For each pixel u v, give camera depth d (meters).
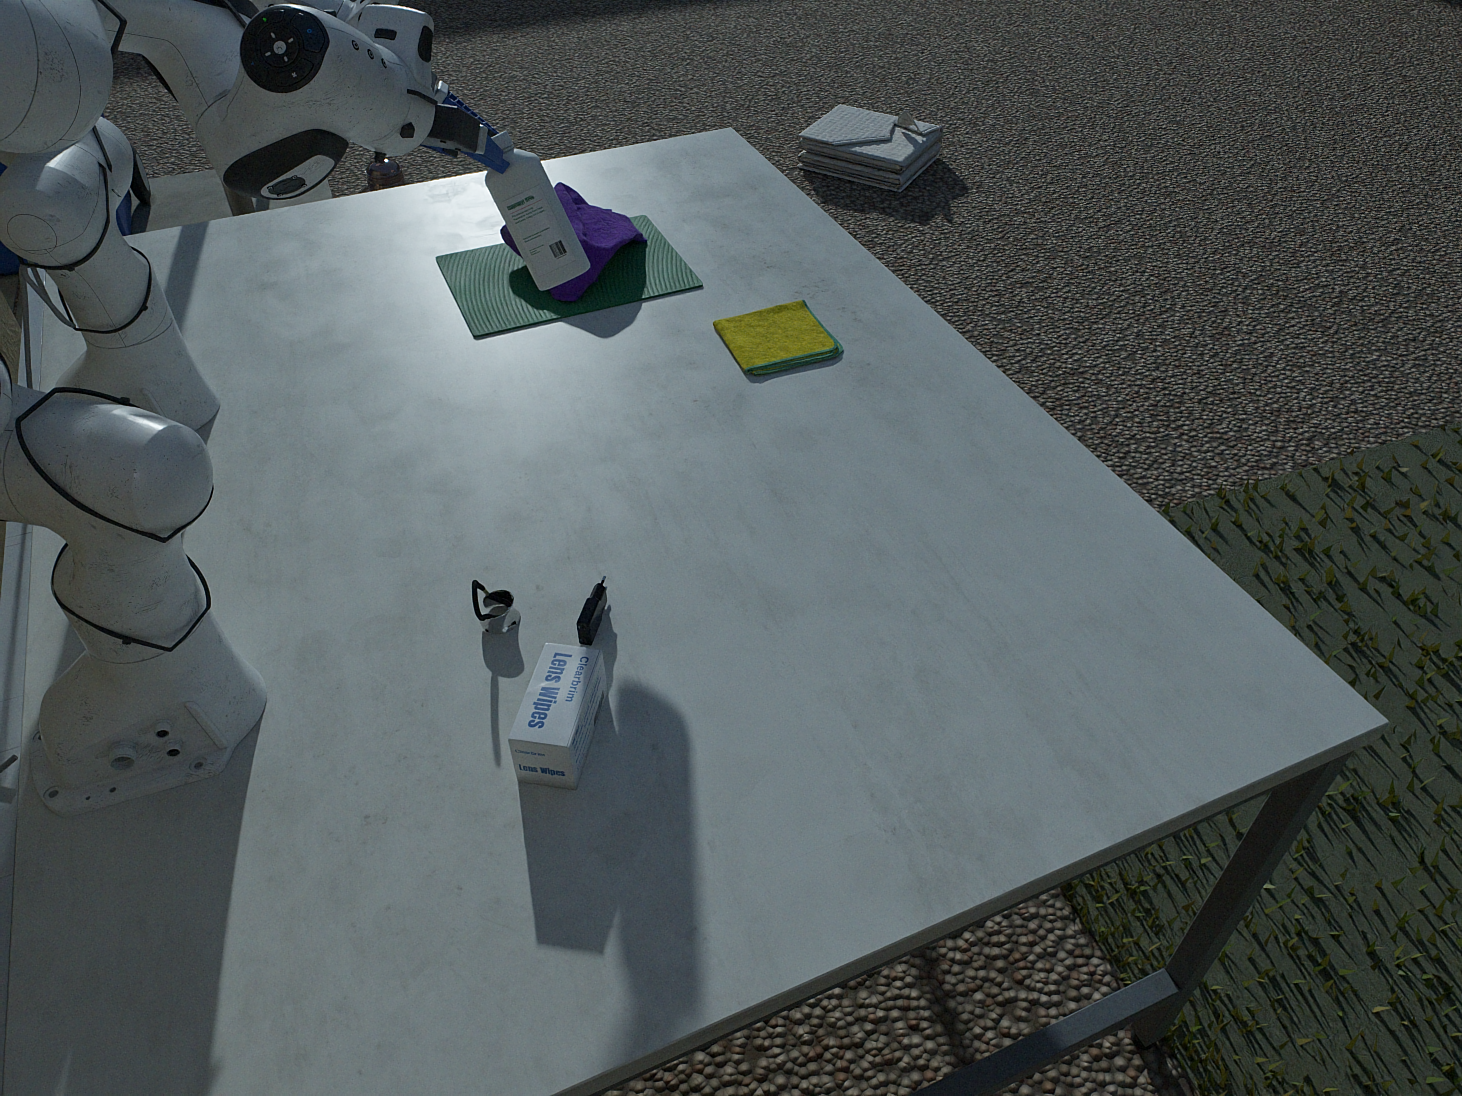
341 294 1.740
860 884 0.974
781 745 1.087
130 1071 0.857
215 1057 0.864
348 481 1.394
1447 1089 1.623
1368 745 2.086
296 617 1.218
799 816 1.026
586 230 1.798
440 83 1.256
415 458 1.429
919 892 0.968
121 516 0.842
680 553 1.293
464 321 1.679
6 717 1.119
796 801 1.039
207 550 1.299
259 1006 0.894
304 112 0.881
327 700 1.131
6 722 1.114
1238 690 1.137
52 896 0.968
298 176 0.937
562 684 1.056
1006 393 1.534
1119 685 1.143
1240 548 2.494
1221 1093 1.619
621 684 1.145
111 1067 0.859
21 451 0.838
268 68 0.851
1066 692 1.136
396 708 1.123
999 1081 1.423
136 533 0.859
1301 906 1.840
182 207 3.779
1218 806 1.053
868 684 1.145
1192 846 1.925
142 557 0.904
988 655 1.174
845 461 1.422
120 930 0.944
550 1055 0.865
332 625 1.209
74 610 0.940
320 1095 0.843
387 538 1.314
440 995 0.901
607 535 1.317
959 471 1.406
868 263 1.811
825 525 1.329
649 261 1.810
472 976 0.913
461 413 1.502
